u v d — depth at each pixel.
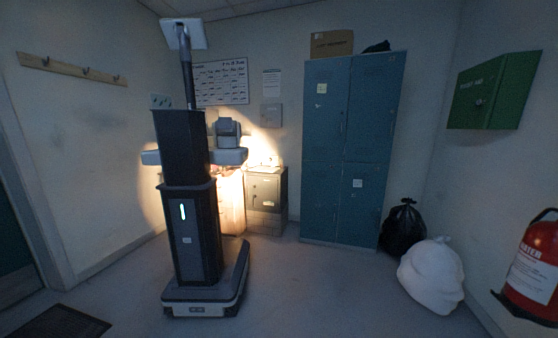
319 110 1.479
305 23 1.739
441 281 1.083
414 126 1.701
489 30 1.165
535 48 0.895
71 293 1.292
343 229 1.676
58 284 1.287
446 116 1.534
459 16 1.438
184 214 0.915
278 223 1.917
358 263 1.569
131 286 1.347
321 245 1.806
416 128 1.701
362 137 1.441
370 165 1.476
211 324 1.084
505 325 0.956
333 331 1.045
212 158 1.037
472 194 1.218
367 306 1.191
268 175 1.795
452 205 1.399
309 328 1.061
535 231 0.699
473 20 1.303
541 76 0.863
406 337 1.014
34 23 1.094
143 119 1.778
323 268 1.515
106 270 1.500
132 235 1.742
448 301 1.097
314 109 1.488
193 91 0.977
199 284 1.030
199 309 1.062
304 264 1.560
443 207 1.501
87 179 1.384
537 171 0.855
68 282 1.303
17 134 1.049
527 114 0.913
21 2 1.044
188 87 0.957
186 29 0.888
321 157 1.569
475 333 1.033
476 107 1.051
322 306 1.192
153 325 1.080
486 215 1.105
